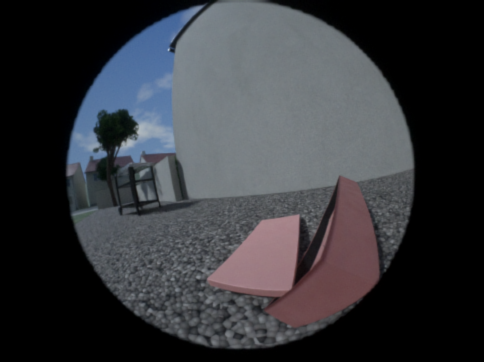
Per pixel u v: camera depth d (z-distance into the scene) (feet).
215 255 1.407
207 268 1.148
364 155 2.522
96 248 1.152
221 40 4.595
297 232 1.272
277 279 0.643
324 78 2.735
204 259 1.333
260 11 2.812
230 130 5.090
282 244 1.118
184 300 0.657
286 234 1.315
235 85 4.631
